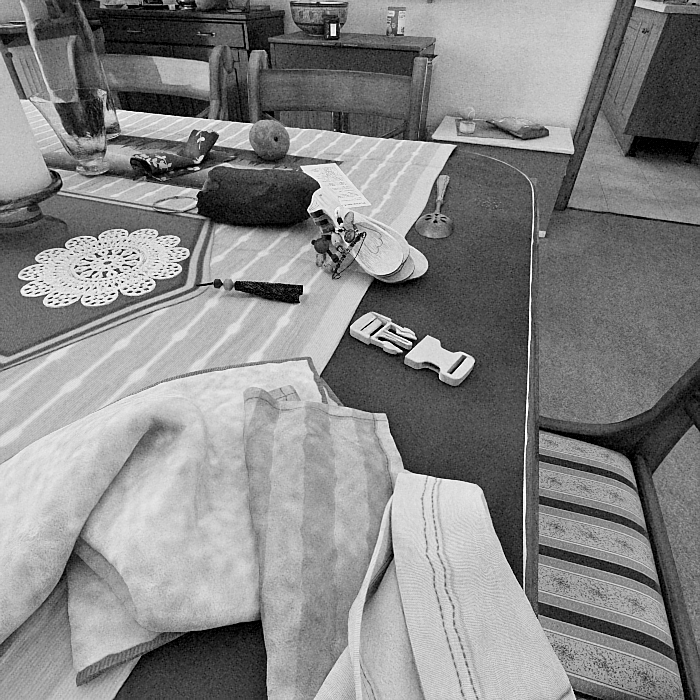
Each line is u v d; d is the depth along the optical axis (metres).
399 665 0.174
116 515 0.200
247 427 0.257
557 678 0.174
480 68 2.232
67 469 0.204
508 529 0.240
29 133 0.432
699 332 1.661
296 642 0.183
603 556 0.527
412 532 0.202
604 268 2.019
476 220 0.547
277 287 0.398
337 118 2.127
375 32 2.277
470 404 0.311
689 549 1.020
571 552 0.531
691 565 0.992
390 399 0.313
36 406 0.300
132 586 0.179
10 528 0.201
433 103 2.394
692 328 1.679
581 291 1.865
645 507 0.614
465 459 0.275
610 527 0.556
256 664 0.191
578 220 2.419
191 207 0.559
